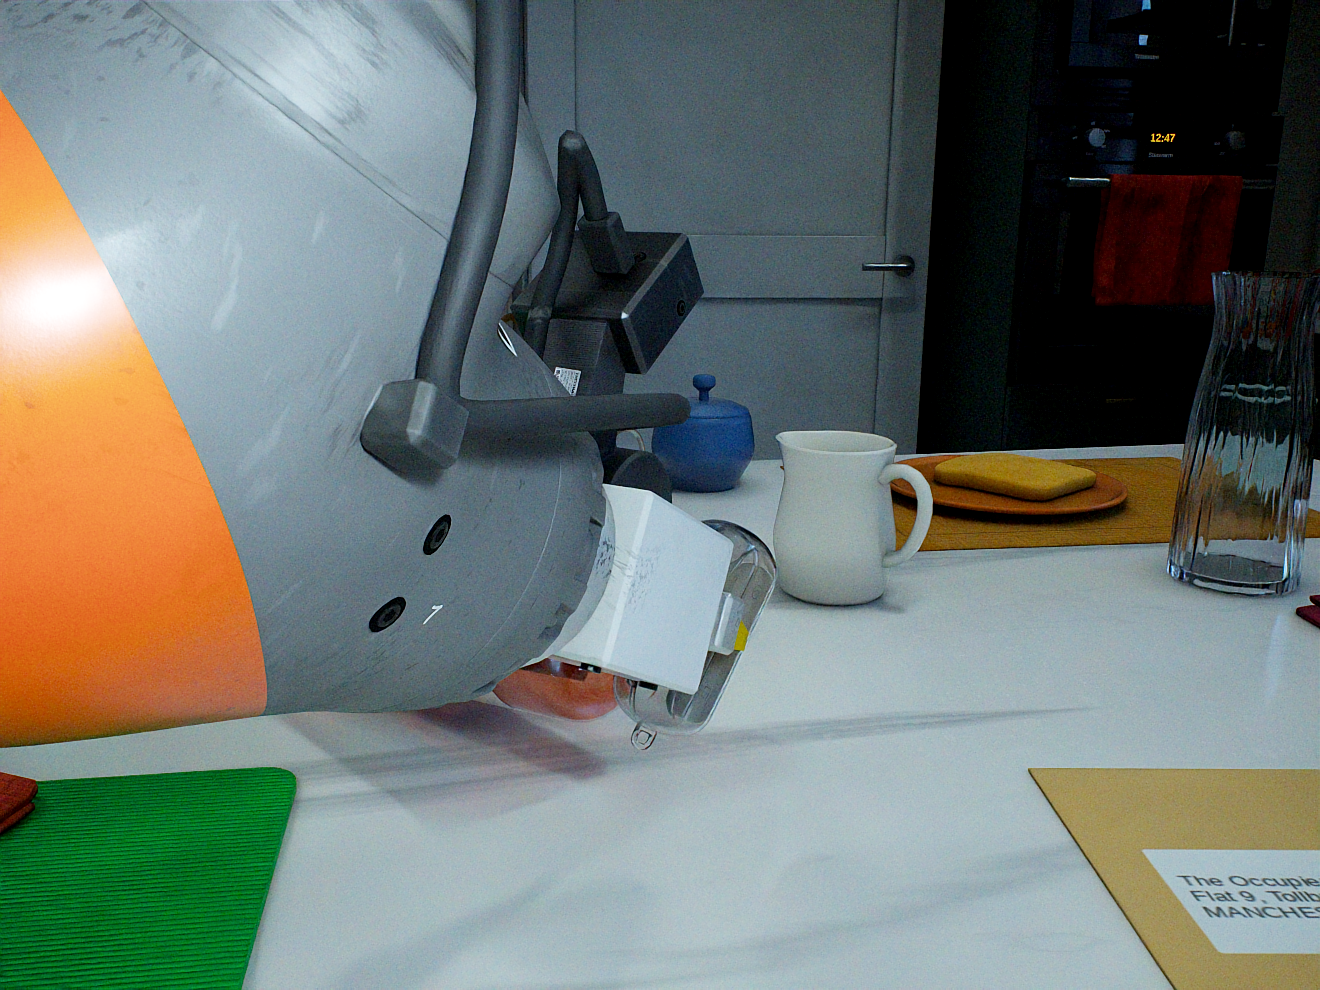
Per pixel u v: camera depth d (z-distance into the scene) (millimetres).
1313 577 802
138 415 157
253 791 495
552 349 343
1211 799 500
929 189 2857
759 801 499
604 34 2743
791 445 730
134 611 171
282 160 165
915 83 2794
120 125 155
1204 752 546
